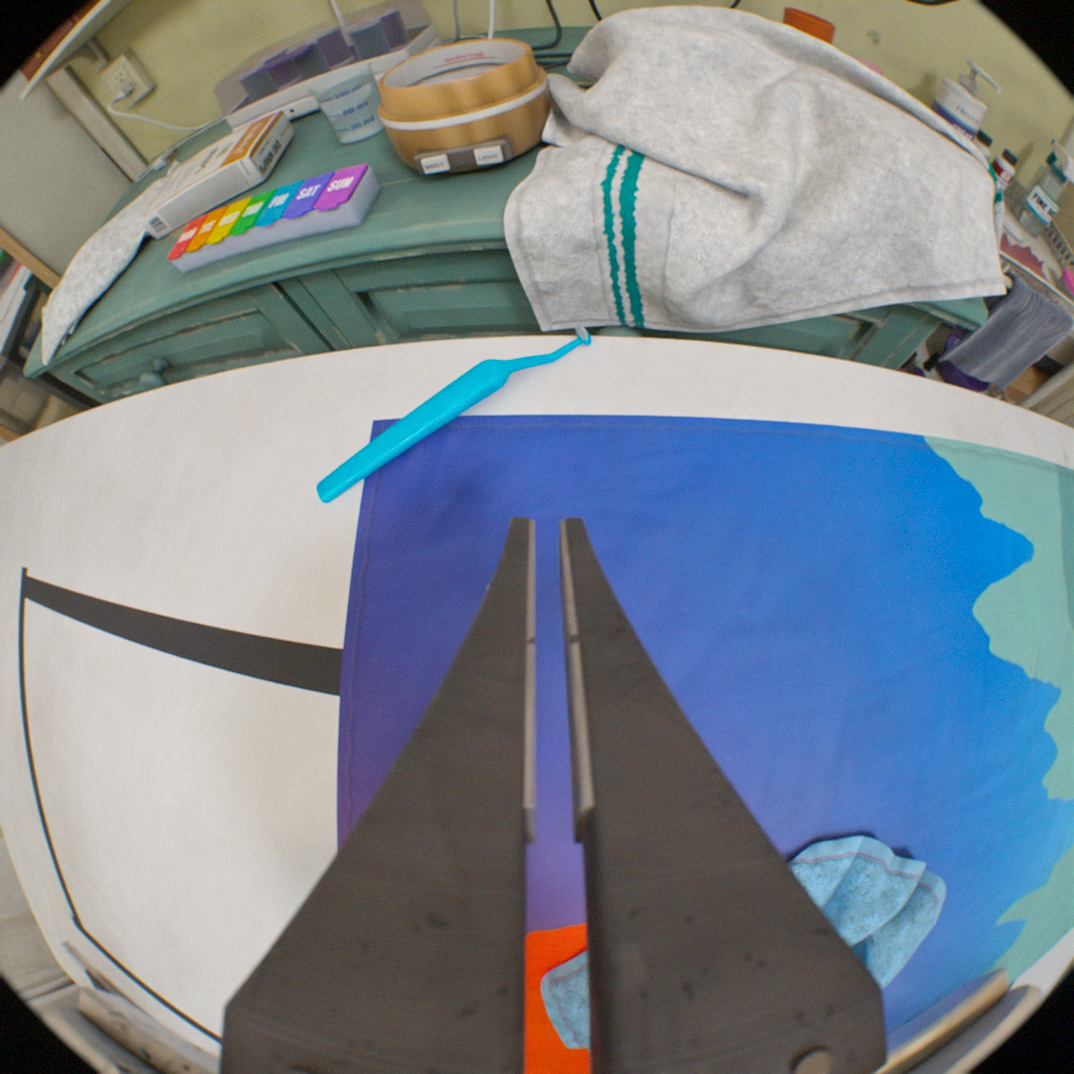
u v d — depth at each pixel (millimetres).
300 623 230
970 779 161
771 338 324
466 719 55
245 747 219
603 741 52
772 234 190
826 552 206
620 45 164
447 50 193
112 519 267
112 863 206
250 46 275
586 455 230
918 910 124
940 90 176
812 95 145
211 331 363
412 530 232
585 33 303
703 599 209
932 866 152
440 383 249
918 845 159
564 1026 156
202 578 244
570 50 289
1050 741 148
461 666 62
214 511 252
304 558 237
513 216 225
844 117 137
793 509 212
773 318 264
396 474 239
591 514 223
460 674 61
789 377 227
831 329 295
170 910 195
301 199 226
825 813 177
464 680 60
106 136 298
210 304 312
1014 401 931
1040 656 166
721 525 215
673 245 214
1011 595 180
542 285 278
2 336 364
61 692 245
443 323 363
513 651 65
